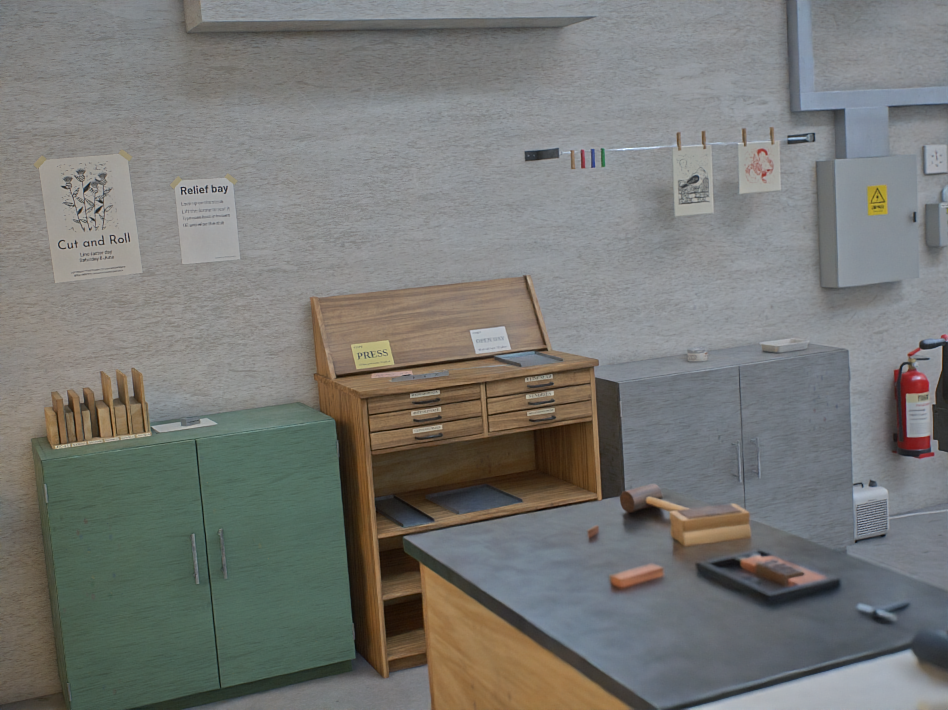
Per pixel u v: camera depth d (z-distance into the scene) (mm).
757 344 5480
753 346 5429
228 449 4131
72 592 3972
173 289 4459
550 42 4962
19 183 4221
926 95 5654
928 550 5329
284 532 4235
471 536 2804
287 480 4222
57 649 4312
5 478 4290
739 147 5175
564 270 5081
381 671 4363
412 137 4767
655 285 5261
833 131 5557
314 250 4654
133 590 4048
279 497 4217
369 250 4740
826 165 5471
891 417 5842
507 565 2573
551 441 4924
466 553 2677
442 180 4832
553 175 5022
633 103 5138
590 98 5057
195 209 4463
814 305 5603
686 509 2687
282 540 4235
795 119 5469
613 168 5129
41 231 4263
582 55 5024
